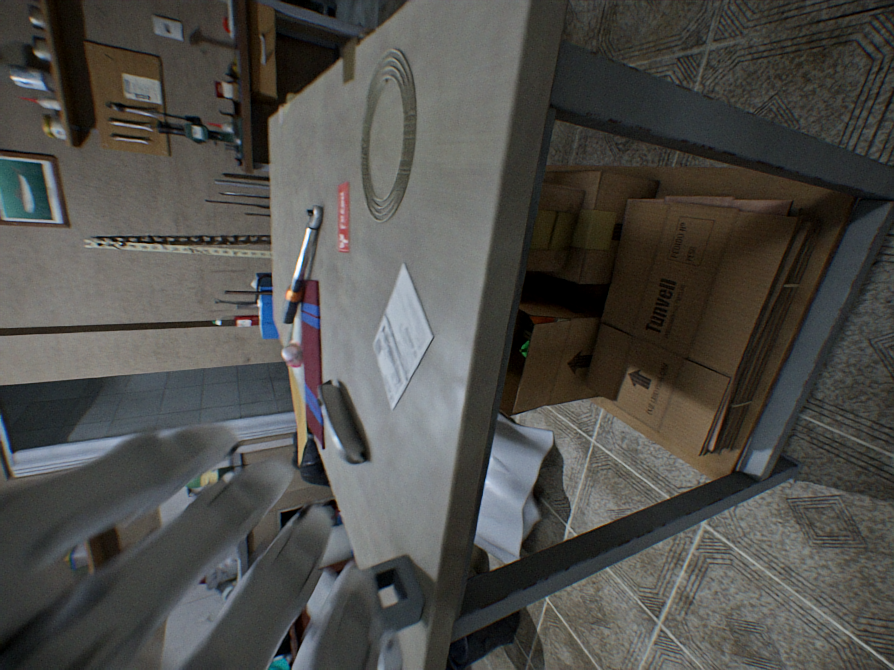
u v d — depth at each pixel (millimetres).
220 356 2556
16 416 3070
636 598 1086
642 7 972
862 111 651
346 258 484
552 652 1401
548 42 194
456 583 319
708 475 734
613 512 1135
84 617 55
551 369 826
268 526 2587
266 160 2394
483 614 422
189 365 2491
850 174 447
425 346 298
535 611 1471
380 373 396
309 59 2314
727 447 685
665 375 706
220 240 2432
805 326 612
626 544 524
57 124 1858
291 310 761
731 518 862
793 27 723
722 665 896
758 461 678
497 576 454
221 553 84
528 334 1144
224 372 4090
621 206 756
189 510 86
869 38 639
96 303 2264
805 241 571
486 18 210
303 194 715
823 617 733
